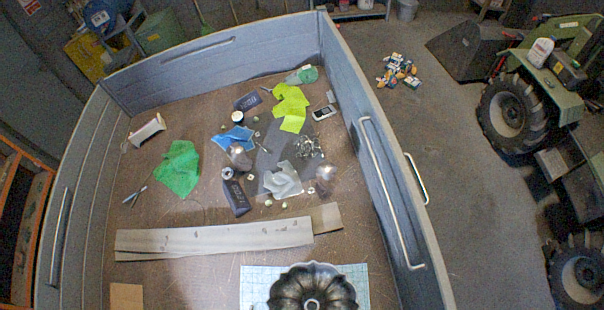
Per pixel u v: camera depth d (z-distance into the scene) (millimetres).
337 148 877
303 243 662
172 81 1038
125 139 1062
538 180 1163
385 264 635
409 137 1495
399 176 473
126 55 1637
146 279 659
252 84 1135
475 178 1269
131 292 625
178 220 783
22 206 968
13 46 862
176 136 1012
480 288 916
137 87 999
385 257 647
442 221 1167
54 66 1436
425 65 1884
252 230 699
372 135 615
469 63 1479
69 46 1506
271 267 666
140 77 955
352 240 690
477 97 1627
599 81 777
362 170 818
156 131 1013
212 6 2155
